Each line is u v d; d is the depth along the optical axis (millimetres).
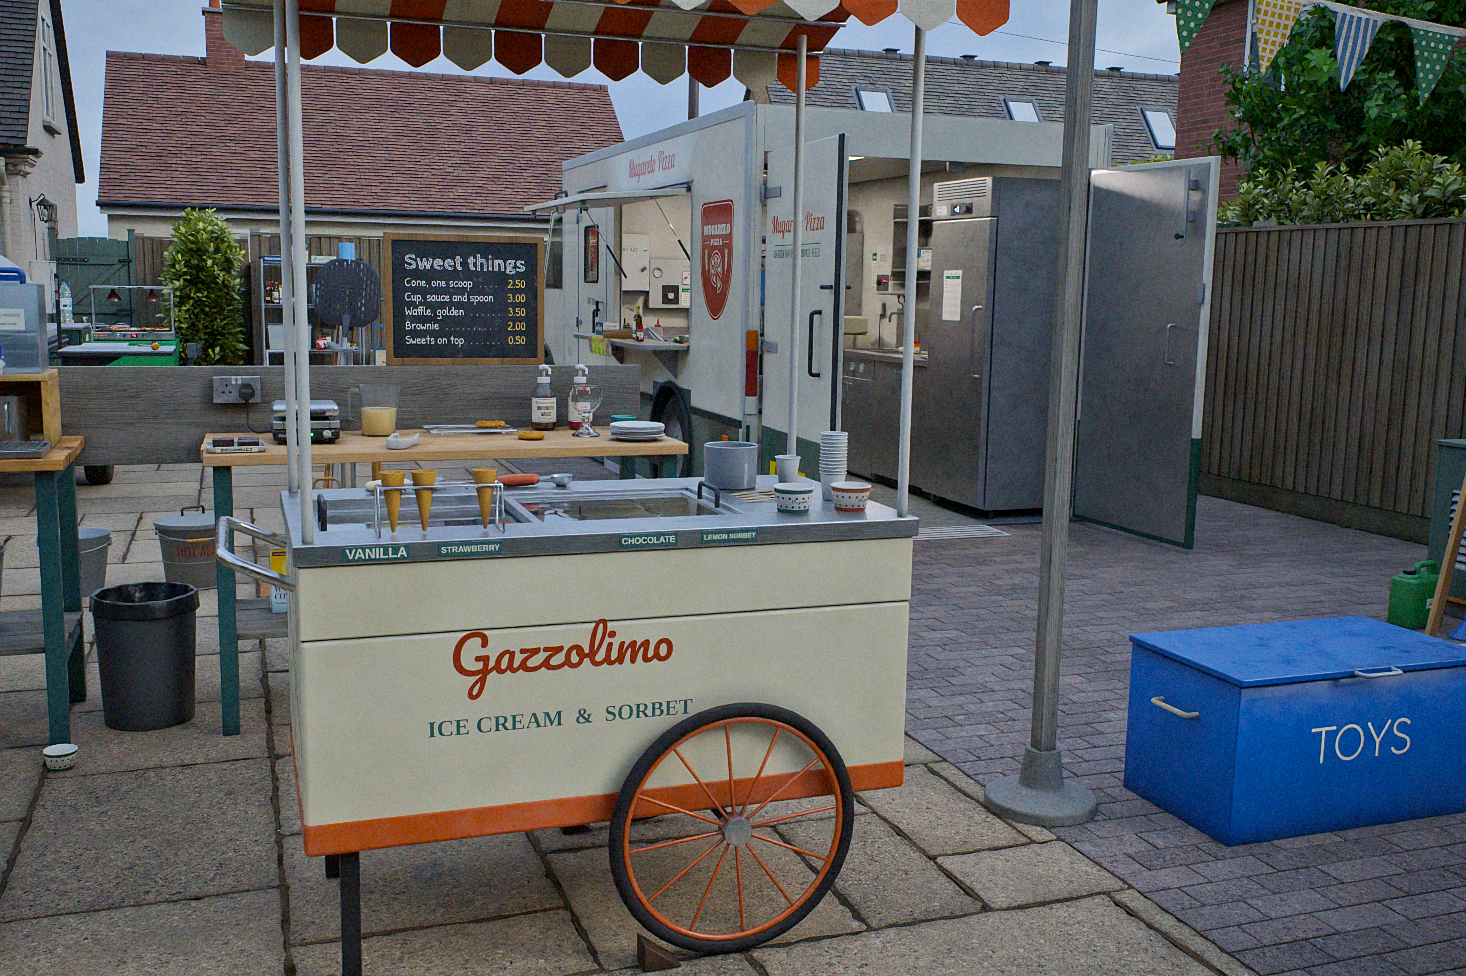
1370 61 12299
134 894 3077
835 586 2855
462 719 2626
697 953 2856
